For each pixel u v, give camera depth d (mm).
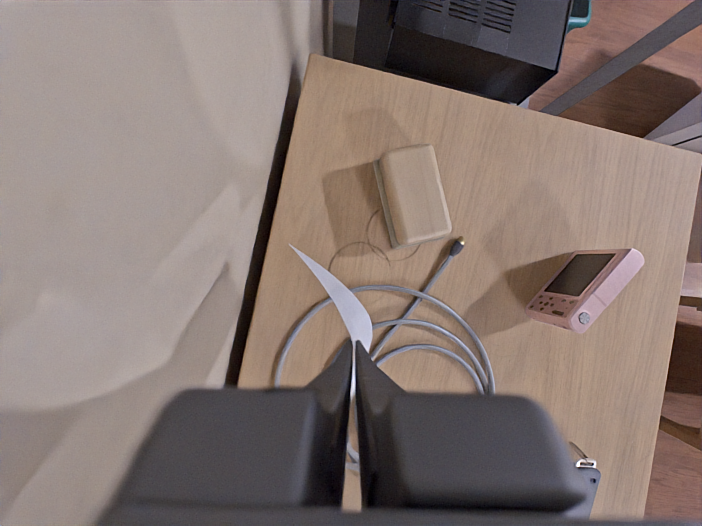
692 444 1016
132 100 110
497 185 328
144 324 148
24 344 88
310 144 313
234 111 201
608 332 336
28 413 94
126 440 153
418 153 278
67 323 102
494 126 329
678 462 1230
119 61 101
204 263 204
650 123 1249
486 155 328
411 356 317
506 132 330
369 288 308
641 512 335
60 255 94
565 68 1222
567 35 1226
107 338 123
